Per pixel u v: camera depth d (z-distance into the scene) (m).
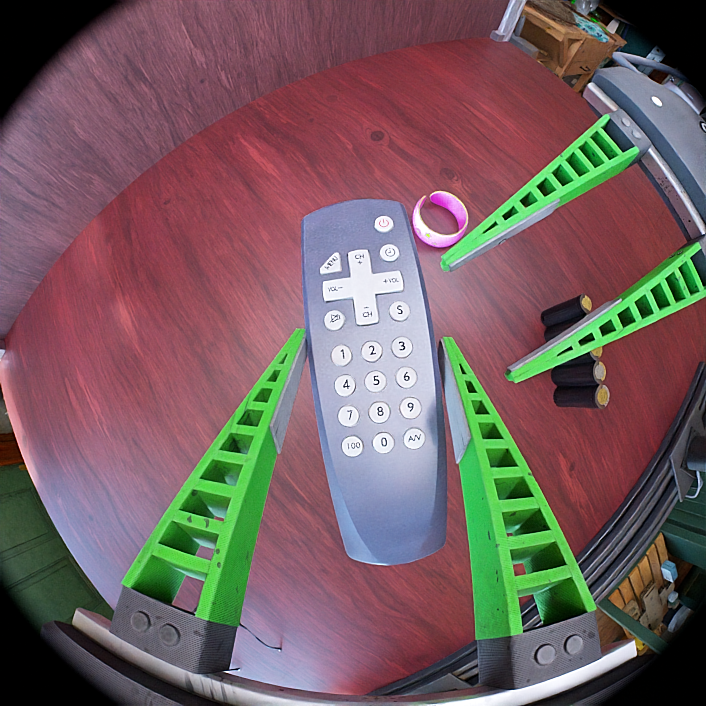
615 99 0.068
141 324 0.345
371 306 0.112
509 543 0.051
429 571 0.320
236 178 0.374
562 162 0.082
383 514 0.101
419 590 0.316
